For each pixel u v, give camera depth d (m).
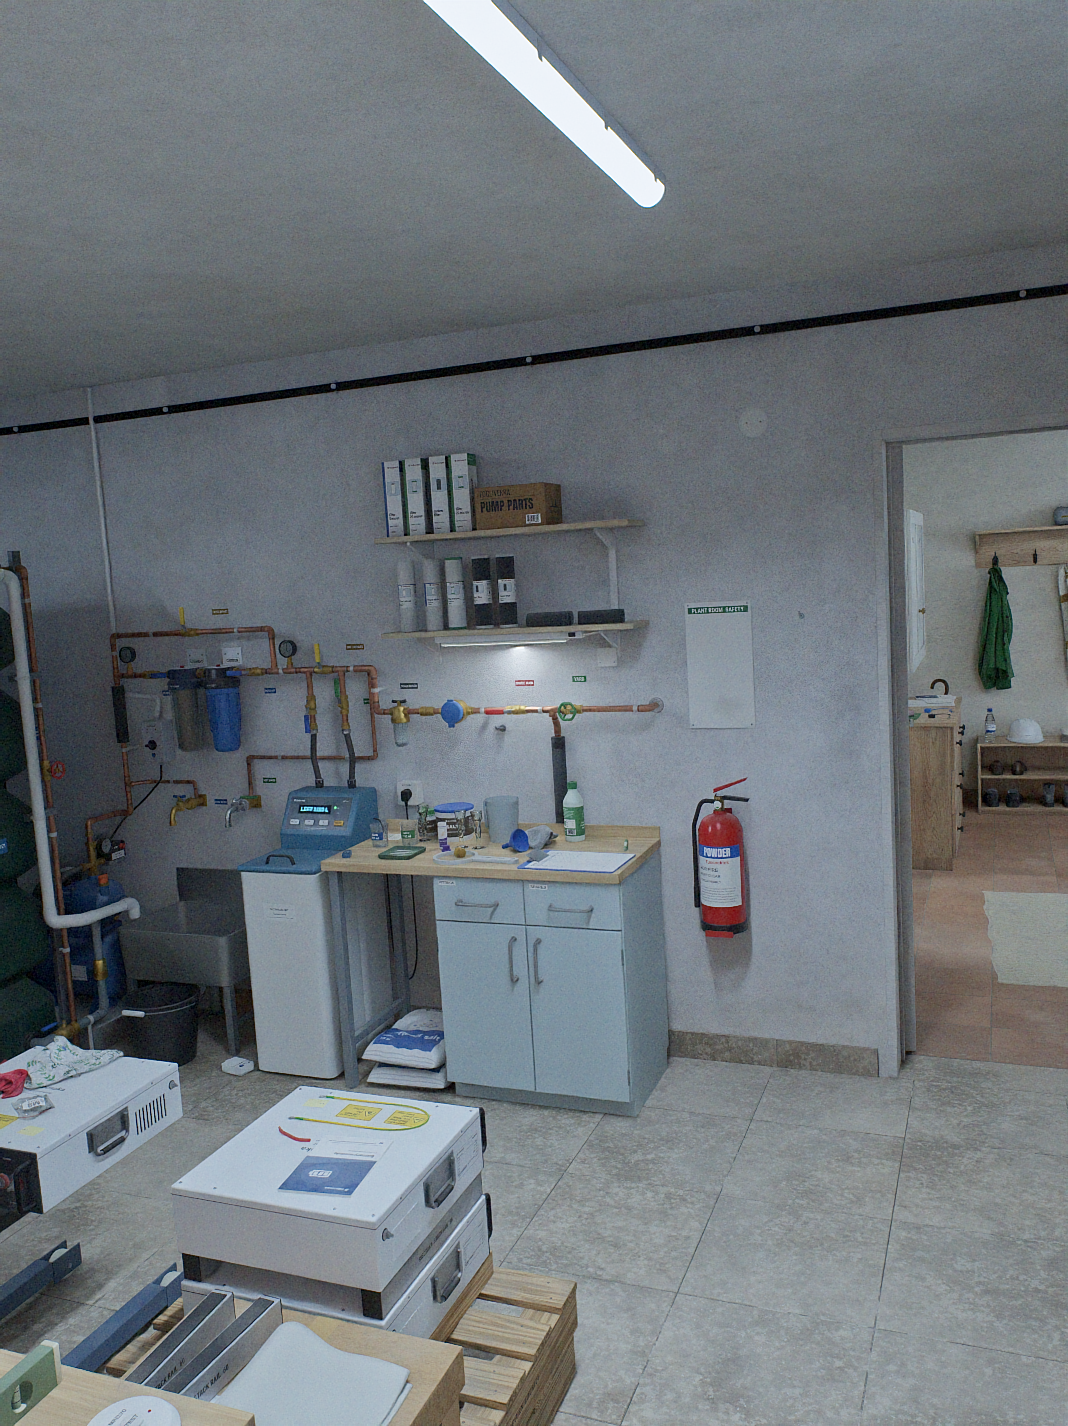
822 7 1.801
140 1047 4.205
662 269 3.340
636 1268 2.856
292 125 2.135
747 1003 3.955
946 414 3.482
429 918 4.373
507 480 4.026
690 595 3.842
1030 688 7.568
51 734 4.939
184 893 4.773
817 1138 3.439
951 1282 2.727
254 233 2.769
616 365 3.832
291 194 2.510
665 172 2.515
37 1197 2.390
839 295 3.549
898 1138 3.410
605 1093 3.609
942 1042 4.053
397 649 4.272
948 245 3.267
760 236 3.060
